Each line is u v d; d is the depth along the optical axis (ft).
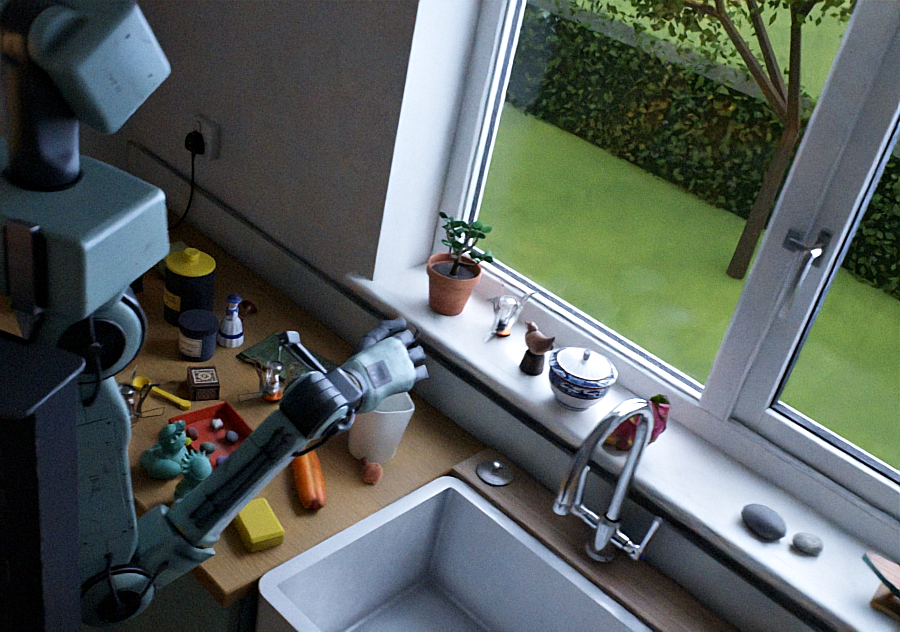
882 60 4.612
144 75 2.871
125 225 2.865
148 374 6.195
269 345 6.634
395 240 6.651
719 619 5.277
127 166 8.312
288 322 6.971
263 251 7.290
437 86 6.184
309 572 5.147
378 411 5.656
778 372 5.457
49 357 2.791
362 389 4.399
